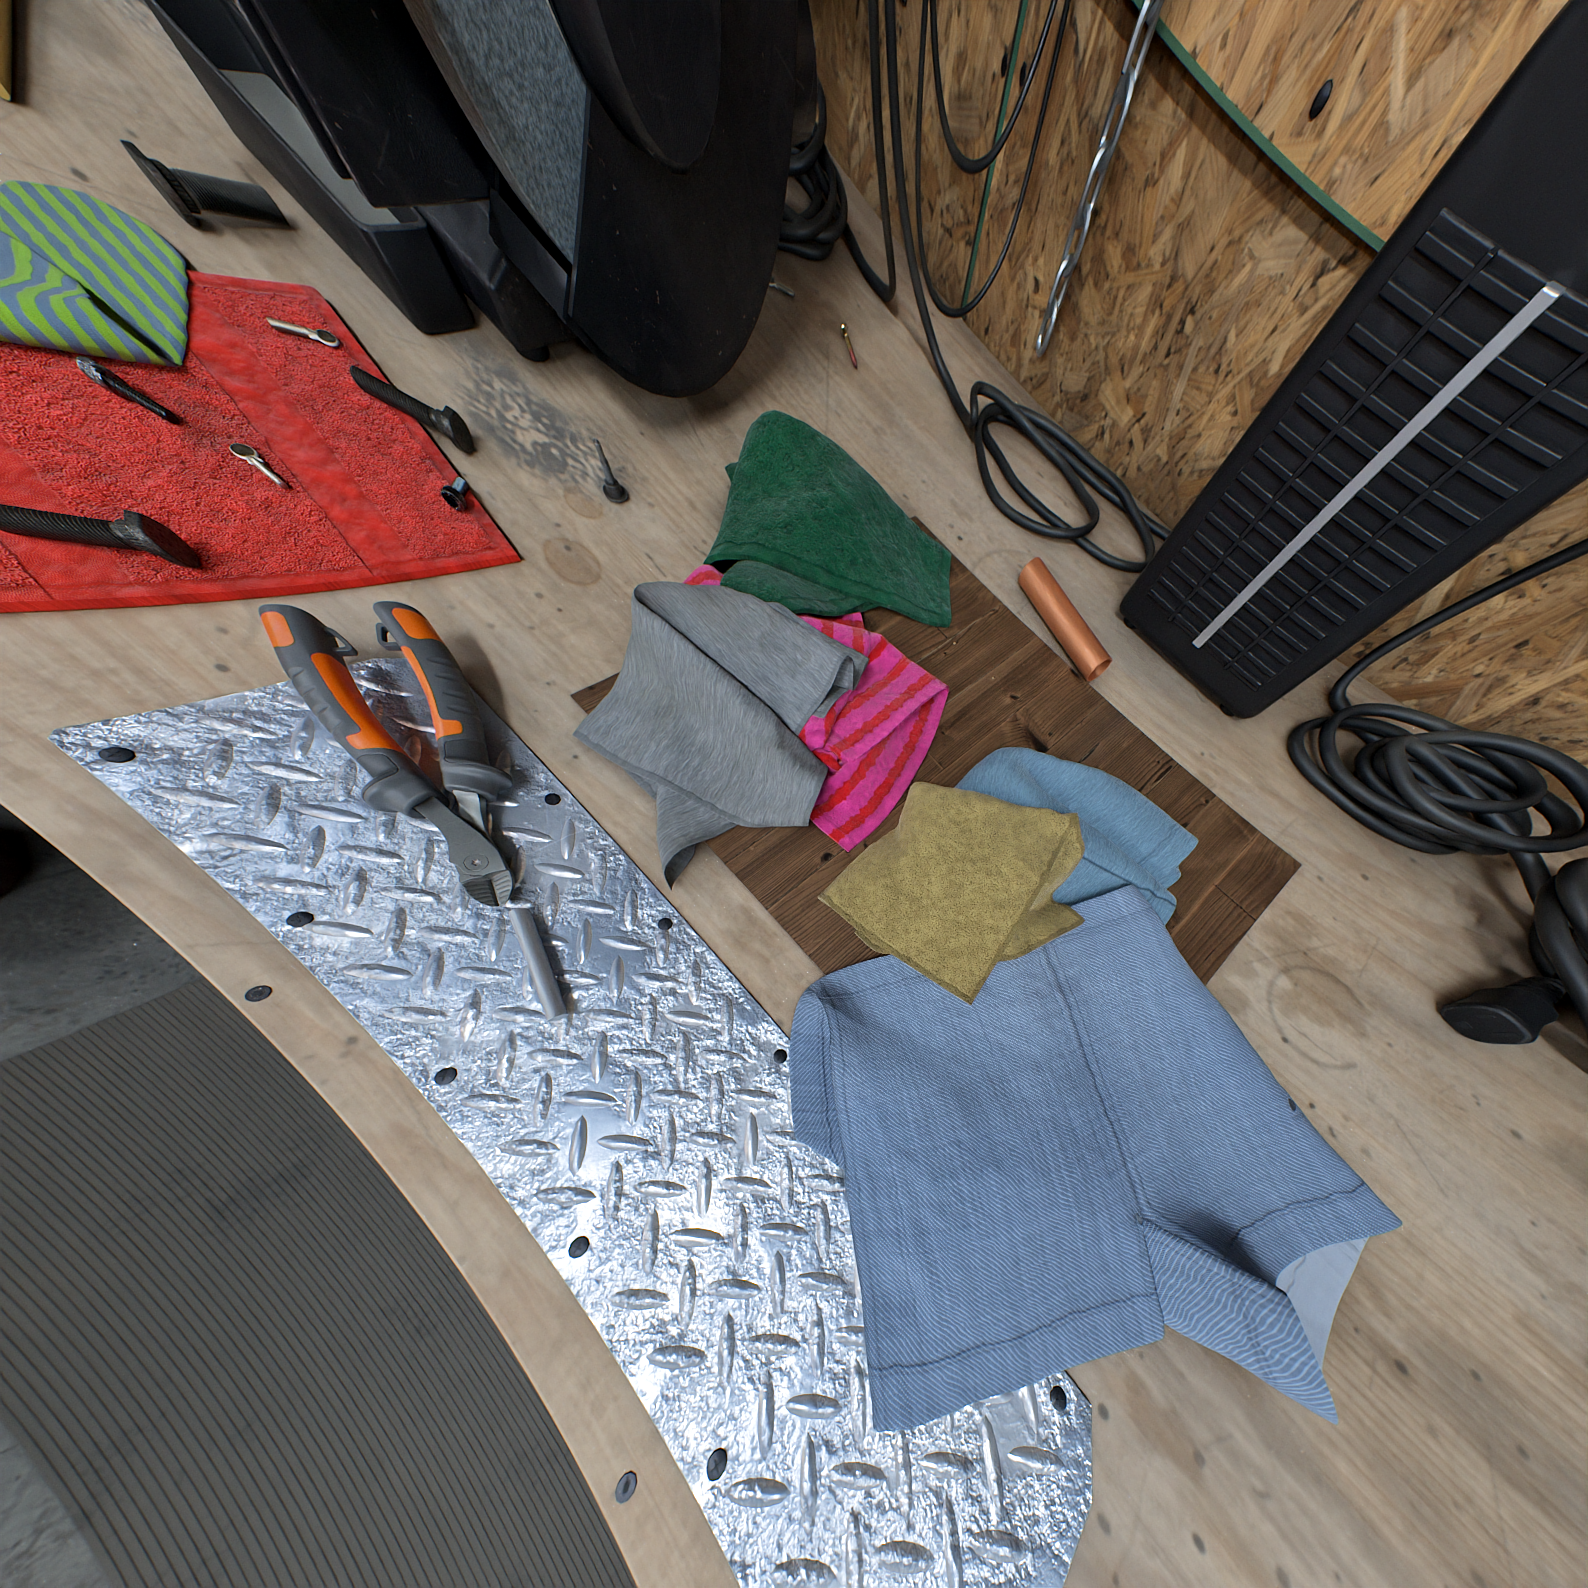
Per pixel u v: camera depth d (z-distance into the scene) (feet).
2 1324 2.713
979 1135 0.824
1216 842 1.219
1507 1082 1.135
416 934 0.847
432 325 1.243
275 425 1.090
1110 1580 0.763
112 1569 2.561
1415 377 0.916
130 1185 2.865
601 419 1.290
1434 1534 0.858
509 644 1.055
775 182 1.189
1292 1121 0.972
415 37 0.961
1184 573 1.228
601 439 1.272
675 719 0.996
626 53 0.915
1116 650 1.387
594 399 1.304
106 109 1.234
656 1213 0.778
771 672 1.030
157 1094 2.979
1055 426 1.555
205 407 1.072
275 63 0.923
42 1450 2.627
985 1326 0.784
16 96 1.199
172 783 0.868
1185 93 1.253
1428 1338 0.942
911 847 0.950
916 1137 0.824
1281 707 1.416
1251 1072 0.981
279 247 1.232
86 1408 2.660
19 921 3.156
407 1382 2.760
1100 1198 0.852
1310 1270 0.933
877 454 1.454
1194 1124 0.971
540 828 0.938
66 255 1.096
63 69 1.238
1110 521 1.547
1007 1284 0.792
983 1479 0.758
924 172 1.607
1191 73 1.219
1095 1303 0.835
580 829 0.951
